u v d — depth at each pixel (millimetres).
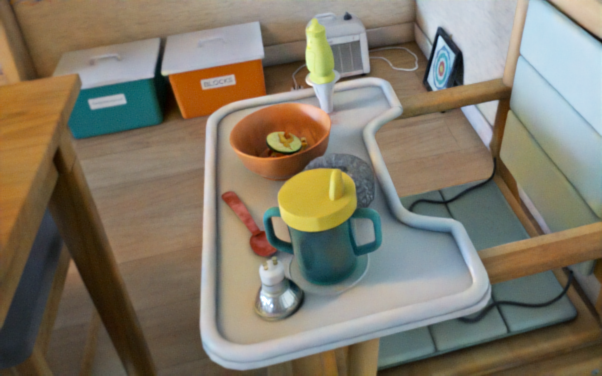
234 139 790
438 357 752
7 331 950
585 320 783
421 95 957
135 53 2366
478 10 1923
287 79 2575
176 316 1538
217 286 637
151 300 1589
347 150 829
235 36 2434
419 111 940
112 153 2192
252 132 828
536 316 774
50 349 1480
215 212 729
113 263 1163
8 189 765
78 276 1683
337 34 2440
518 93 911
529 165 886
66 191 1034
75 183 1034
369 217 607
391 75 2538
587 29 762
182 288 1617
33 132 878
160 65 2466
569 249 657
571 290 825
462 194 984
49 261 1083
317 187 611
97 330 1290
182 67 2231
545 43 827
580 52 746
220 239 698
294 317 595
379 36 2750
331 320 589
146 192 1982
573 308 782
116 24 2465
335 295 615
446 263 641
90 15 2425
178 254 1727
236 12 2558
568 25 775
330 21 2465
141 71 2228
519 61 904
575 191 774
